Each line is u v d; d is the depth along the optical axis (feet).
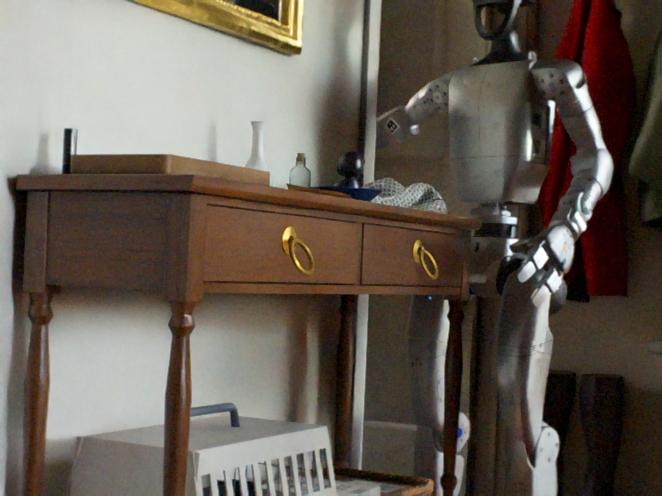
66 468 6.002
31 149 5.718
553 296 7.831
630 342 11.257
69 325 5.991
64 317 5.956
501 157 7.995
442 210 7.573
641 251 11.241
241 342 7.371
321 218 6.271
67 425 5.999
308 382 8.111
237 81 7.248
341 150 8.424
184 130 6.790
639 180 10.853
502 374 7.783
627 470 11.225
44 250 5.520
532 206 11.764
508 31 8.149
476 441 11.685
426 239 7.295
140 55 6.423
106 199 5.375
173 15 6.669
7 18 5.555
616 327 11.325
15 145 5.624
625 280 11.019
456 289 7.743
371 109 8.693
